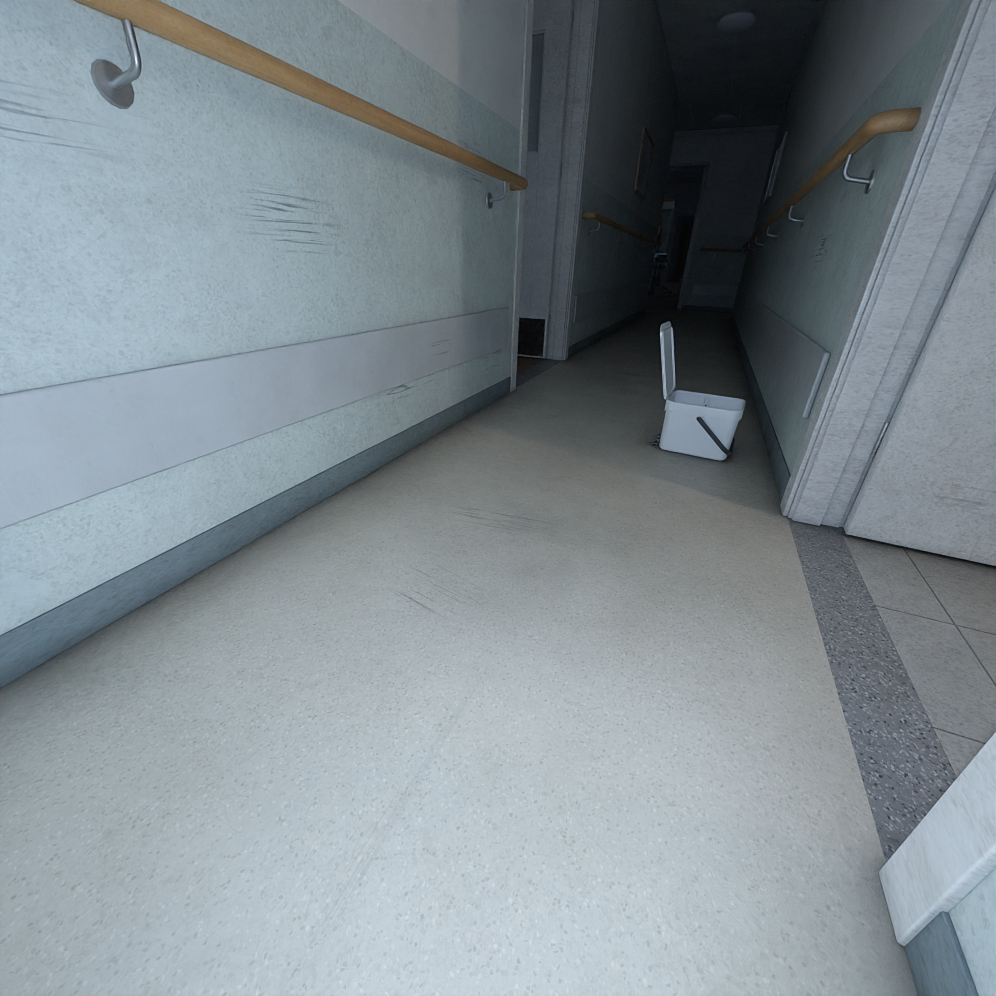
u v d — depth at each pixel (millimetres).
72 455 699
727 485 1416
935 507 1050
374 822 538
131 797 555
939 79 843
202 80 770
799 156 2783
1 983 411
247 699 682
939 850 426
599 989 419
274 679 716
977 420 957
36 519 688
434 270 1519
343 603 878
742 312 4290
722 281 7234
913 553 1099
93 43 636
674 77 4838
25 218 611
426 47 1258
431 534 1110
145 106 705
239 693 691
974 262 866
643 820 549
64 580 737
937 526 1063
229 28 792
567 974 427
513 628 832
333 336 1165
